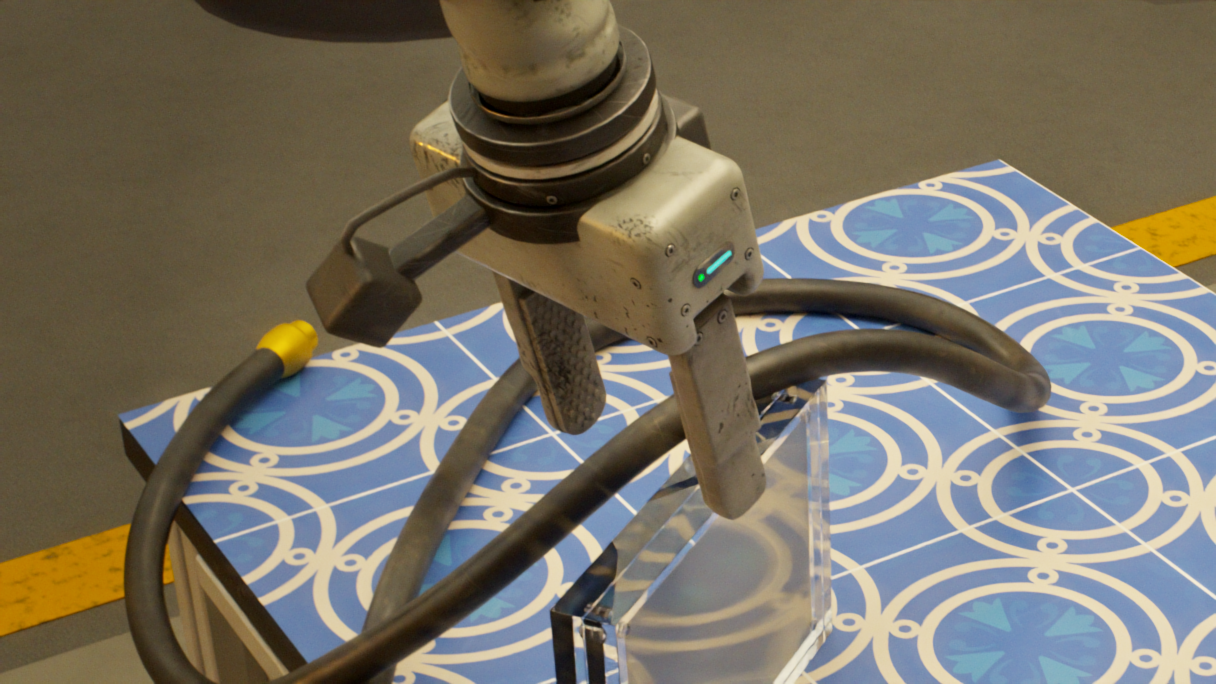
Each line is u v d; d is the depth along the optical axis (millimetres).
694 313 810
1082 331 1300
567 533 975
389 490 1167
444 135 828
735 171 803
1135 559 1126
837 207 1416
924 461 1193
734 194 802
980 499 1166
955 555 1127
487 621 1081
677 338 809
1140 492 1172
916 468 1188
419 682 1045
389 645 983
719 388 851
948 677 1052
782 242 1380
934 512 1157
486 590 974
